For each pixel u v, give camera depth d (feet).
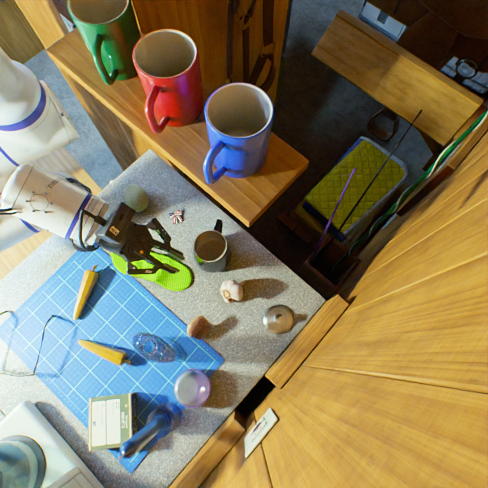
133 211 1.983
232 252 2.813
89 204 2.085
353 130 6.666
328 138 6.609
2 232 2.284
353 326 1.817
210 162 1.311
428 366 0.799
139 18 1.789
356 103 6.852
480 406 0.558
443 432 0.586
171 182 2.993
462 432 0.549
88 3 1.563
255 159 1.445
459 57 4.317
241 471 1.533
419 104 3.395
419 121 3.423
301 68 7.096
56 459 2.254
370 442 0.768
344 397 1.128
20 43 6.784
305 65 7.119
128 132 3.633
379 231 5.126
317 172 6.392
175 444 2.401
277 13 2.704
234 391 2.506
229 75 2.501
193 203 2.937
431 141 3.837
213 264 2.548
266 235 6.025
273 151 1.622
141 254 2.294
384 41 3.414
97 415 2.324
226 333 2.626
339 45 3.577
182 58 1.549
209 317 2.660
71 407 2.458
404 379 0.871
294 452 1.141
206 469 2.099
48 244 2.821
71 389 2.493
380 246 3.539
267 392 2.688
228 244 2.623
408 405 0.748
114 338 2.601
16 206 1.947
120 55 1.588
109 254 2.801
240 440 2.116
